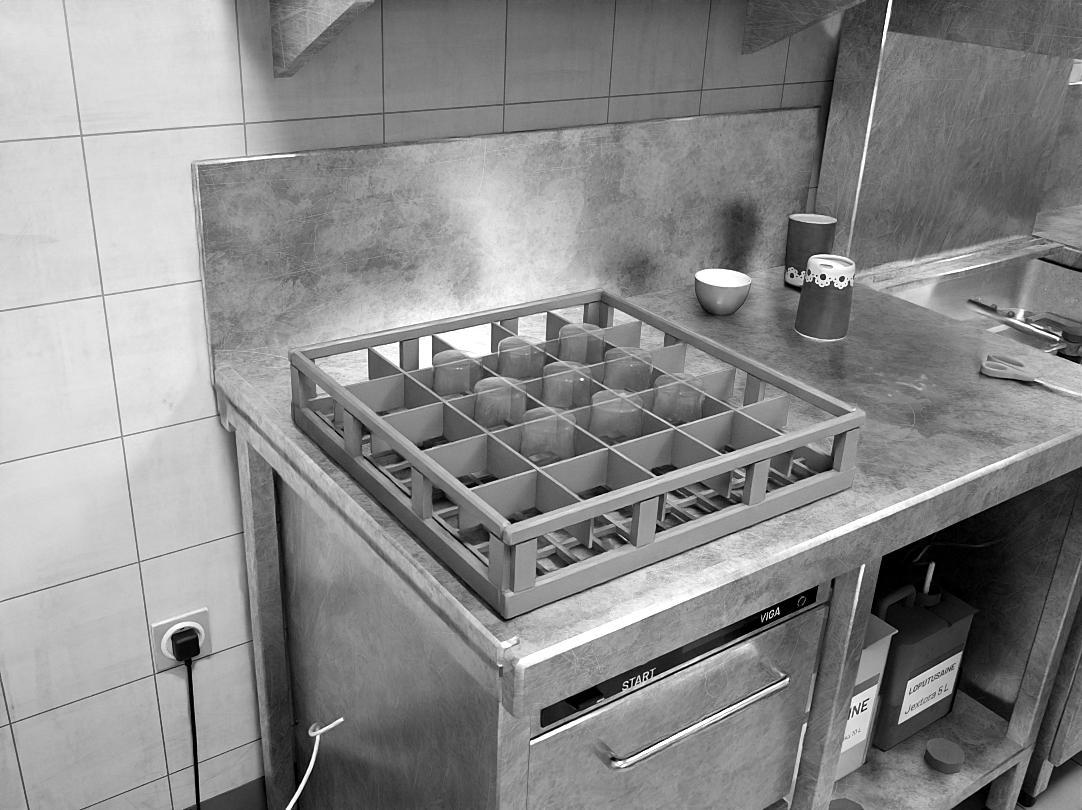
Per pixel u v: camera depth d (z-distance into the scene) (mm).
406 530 1152
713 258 1957
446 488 1056
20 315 1308
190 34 1302
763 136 1915
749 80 1872
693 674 1222
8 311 1298
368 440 1319
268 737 1675
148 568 1539
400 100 1498
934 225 2136
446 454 1157
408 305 1608
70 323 1347
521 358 1420
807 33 1912
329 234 1488
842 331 1725
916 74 1930
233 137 1380
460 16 1503
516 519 1172
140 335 1405
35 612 1463
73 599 1489
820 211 2039
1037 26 1623
